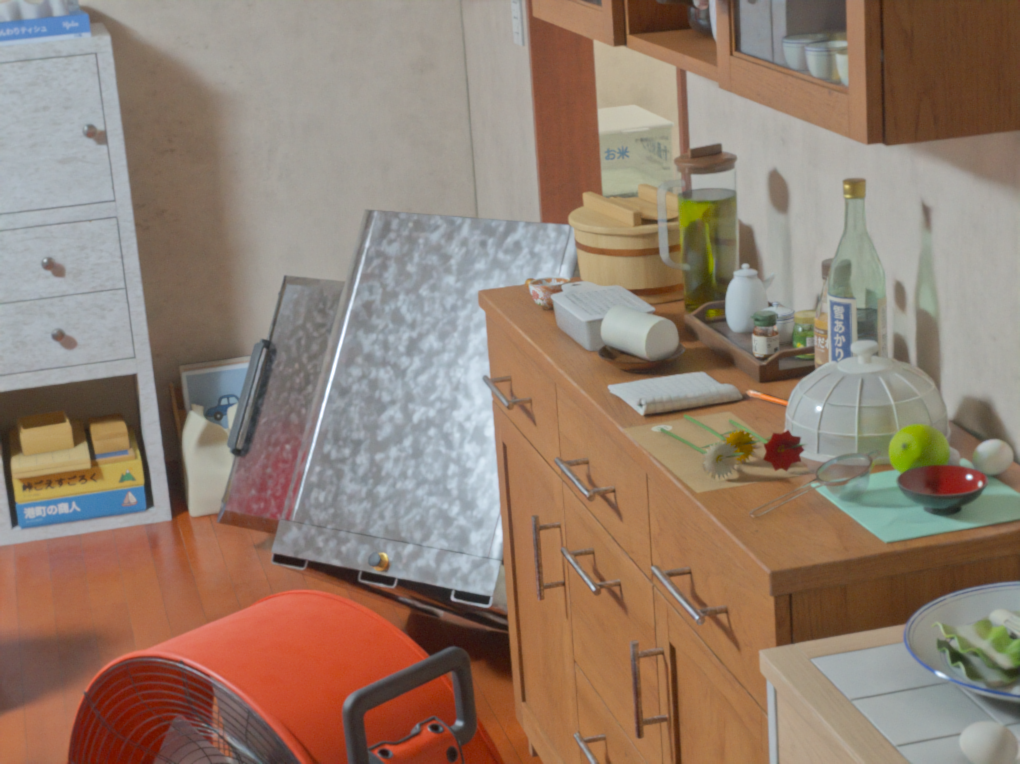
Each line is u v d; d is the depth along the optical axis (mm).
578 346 3083
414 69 5170
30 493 4892
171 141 5068
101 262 4797
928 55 2094
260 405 4688
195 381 5132
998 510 2316
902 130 2109
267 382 4697
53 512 4918
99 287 4811
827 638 2171
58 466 4856
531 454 3264
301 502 3964
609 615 2922
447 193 5276
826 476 2401
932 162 2629
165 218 5115
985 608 2159
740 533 2311
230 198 5142
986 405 2574
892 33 2078
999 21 2104
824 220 3012
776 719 2154
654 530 2637
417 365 3913
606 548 2887
